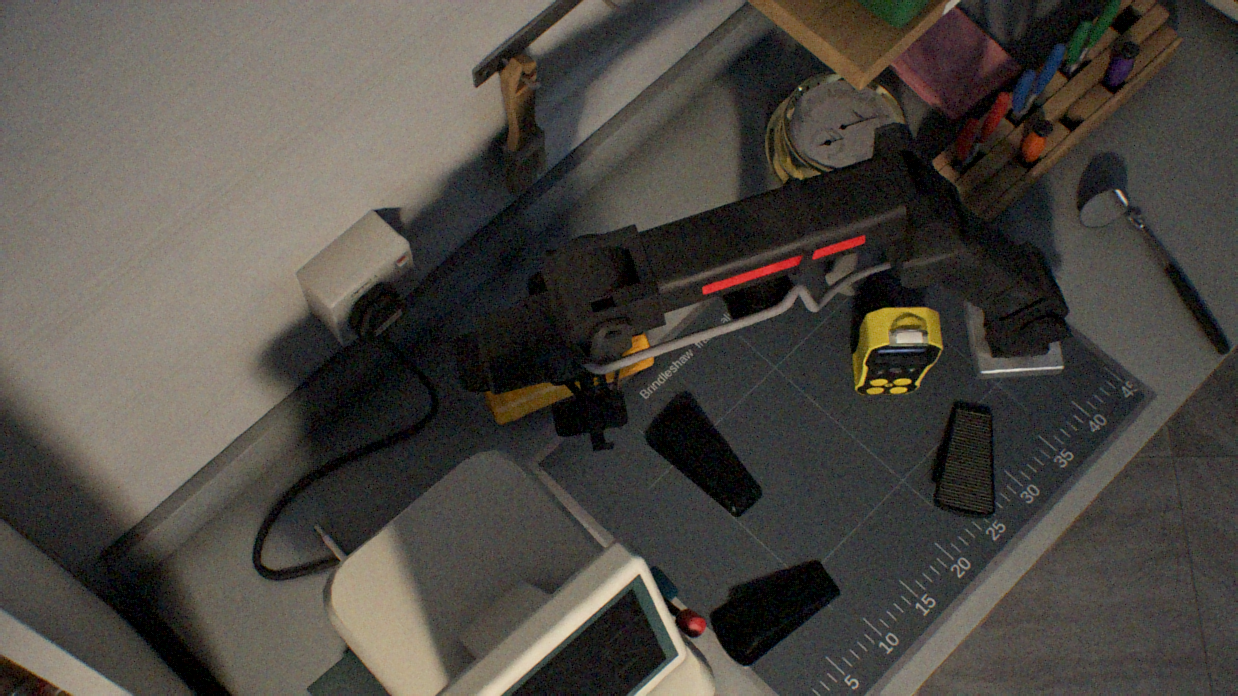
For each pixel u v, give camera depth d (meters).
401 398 1.496
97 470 1.252
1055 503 1.457
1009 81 1.632
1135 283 1.545
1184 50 1.649
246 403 1.372
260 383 1.364
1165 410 1.493
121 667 0.982
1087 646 2.291
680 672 1.037
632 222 1.569
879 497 1.459
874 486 1.463
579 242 1.116
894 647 1.405
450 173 1.354
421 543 1.070
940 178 1.184
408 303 1.457
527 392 1.455
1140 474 2.393
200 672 1.778
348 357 1.436
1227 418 2.429
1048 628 2.301
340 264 1.271
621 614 0.956
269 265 1.227
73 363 1.112
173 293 1.148
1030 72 1.460
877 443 1.479
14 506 1.193
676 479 1.465
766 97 1.625
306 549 1.438
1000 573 1.432
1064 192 1.584
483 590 1.058
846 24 1.091
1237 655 2.287
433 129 1.273
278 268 1.241
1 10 0.817
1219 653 2.288
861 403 1.495
